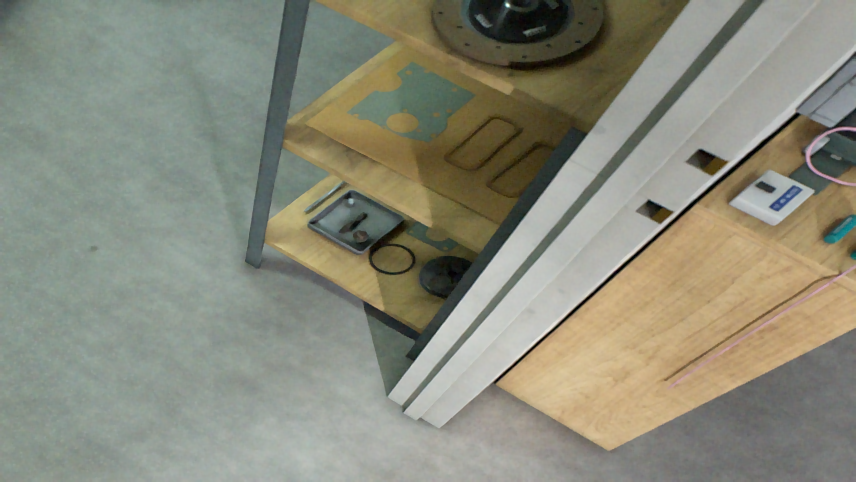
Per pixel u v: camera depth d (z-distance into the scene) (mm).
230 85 2147
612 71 1072
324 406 1841
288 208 1855
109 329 1935
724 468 1742
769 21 699
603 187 957
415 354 1832
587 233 1032
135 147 2101
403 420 1819
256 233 1824
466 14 1105
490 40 1085
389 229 1818
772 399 1785
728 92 772
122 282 1975
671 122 834
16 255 2017
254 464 1806
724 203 1109
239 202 2029
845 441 1745
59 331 1942
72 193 2066
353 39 2172
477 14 1100
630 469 1753
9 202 2069
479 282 1276
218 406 1856
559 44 1076
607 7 1106
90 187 2069
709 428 1772
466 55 1089
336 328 1902
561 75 1074
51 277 1991
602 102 1057
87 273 1988
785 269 1110
